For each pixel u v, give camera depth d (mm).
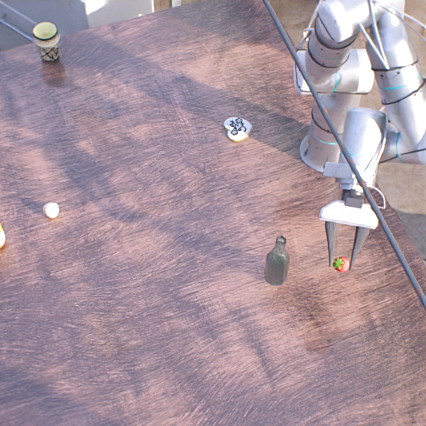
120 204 2589
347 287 2455
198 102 2804
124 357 2329
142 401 2264
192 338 2362
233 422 2239
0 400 2258
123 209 2580
